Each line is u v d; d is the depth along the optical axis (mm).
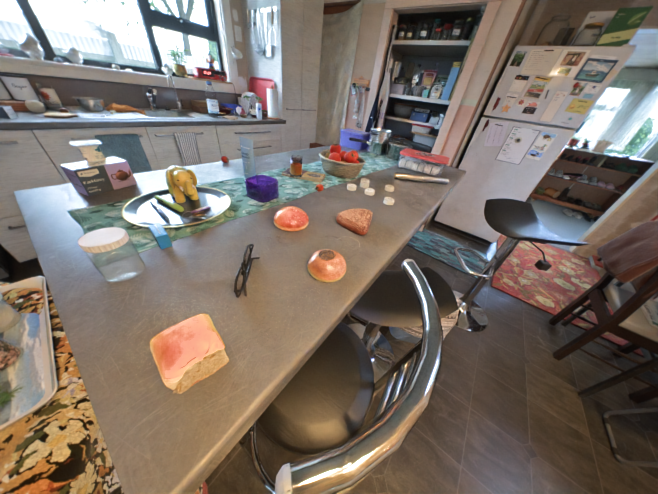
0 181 1108
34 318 458
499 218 1225
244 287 371
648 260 967
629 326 1085
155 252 459
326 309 390
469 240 2495
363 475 213
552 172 3724
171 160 1662
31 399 351
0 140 1058
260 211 659
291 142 2589
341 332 649
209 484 779
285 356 314
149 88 1668
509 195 2147
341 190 882
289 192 801
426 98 2068
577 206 3657
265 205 693
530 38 2074
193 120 1650
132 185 699
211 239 518
